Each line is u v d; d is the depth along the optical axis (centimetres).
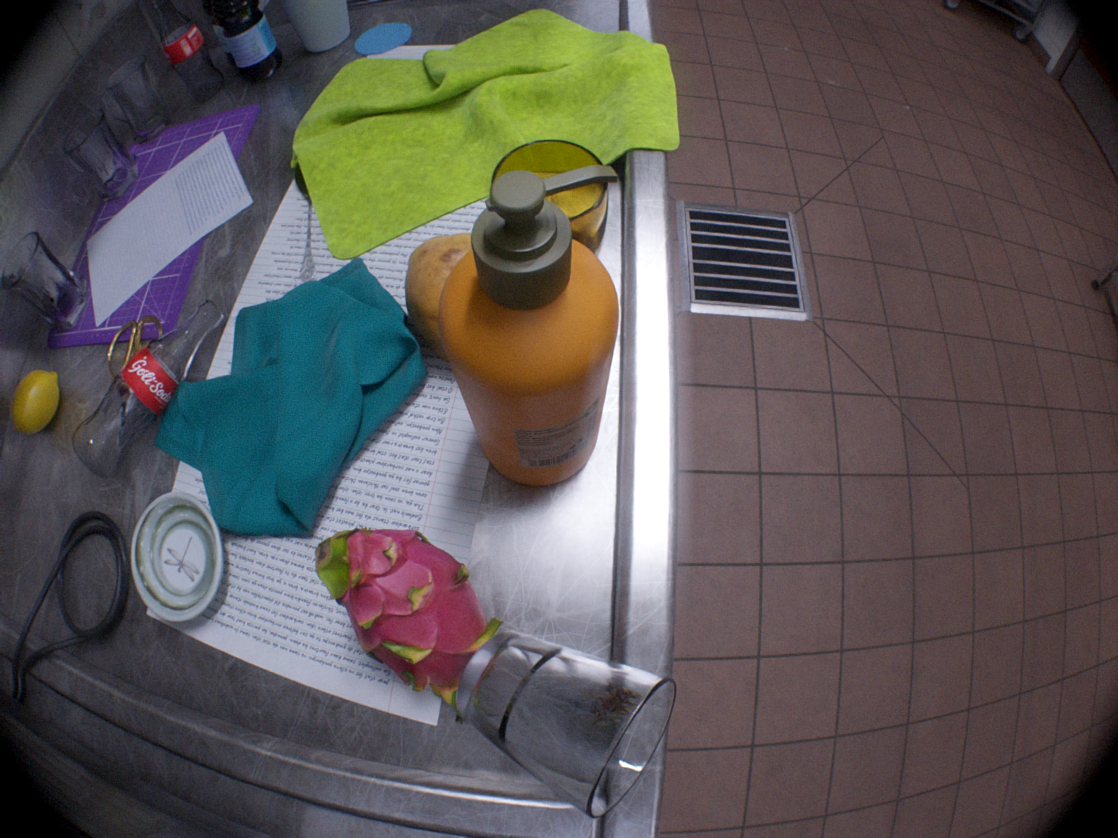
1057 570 113.0
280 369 39.7
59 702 32.3
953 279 144.4
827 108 168.9
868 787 99.8
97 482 39.7
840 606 115.9
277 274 45.8
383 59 55.4
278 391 40.5
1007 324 139.1
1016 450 125.7
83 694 30.3
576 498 38.7
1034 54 203.0
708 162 158.7
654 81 48.1
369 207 47.4
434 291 36.7
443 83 47.8
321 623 36.0
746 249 147.1
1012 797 91.4
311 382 39.7
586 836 28.3
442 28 57.5
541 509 38.5
